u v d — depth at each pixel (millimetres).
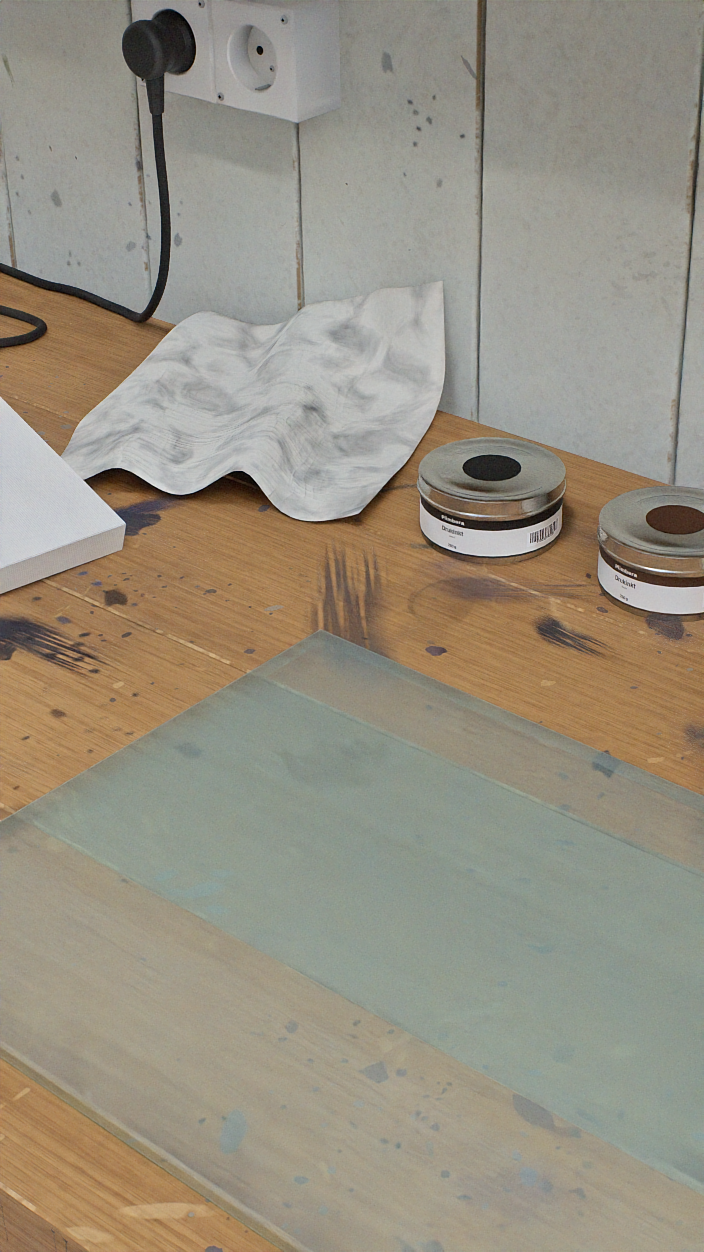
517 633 993
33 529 1045
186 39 1204
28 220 1444
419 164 1185
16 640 996
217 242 1325
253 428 1148
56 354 1311
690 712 929
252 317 1333
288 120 1184
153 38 1188
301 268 1288
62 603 1028
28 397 1252
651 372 1136
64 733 924
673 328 1114
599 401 1169
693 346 1110
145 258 1380
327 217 1251
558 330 1168
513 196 1149
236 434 1155
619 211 1105
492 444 1094
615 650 978
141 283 1392
